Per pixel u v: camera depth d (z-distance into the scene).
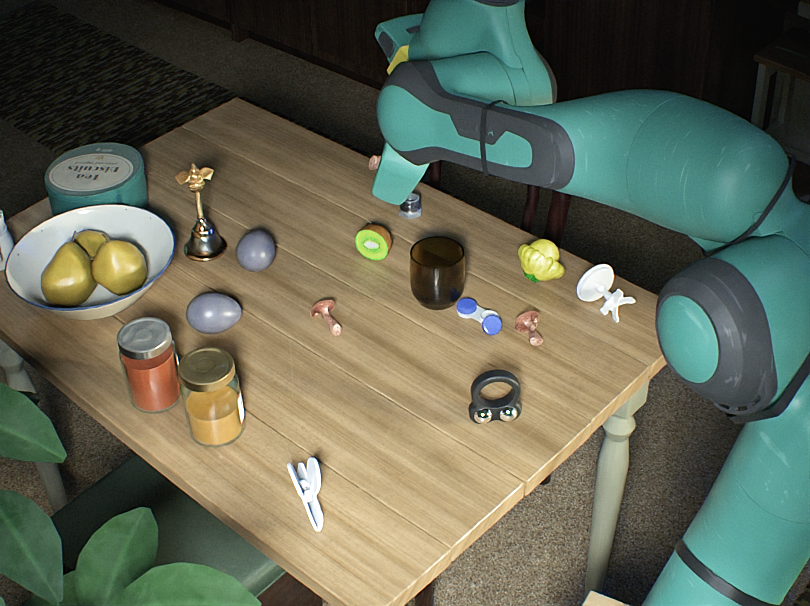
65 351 1.639
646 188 0.909
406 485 1.427
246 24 3.961
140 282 1.683
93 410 1.554
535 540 2.303
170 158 2.040
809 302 0.826
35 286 1.711
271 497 1.416
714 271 0.827
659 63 2.846
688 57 2.773
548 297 1.705
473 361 1.601
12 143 3.599
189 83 3.843
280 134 2.090
